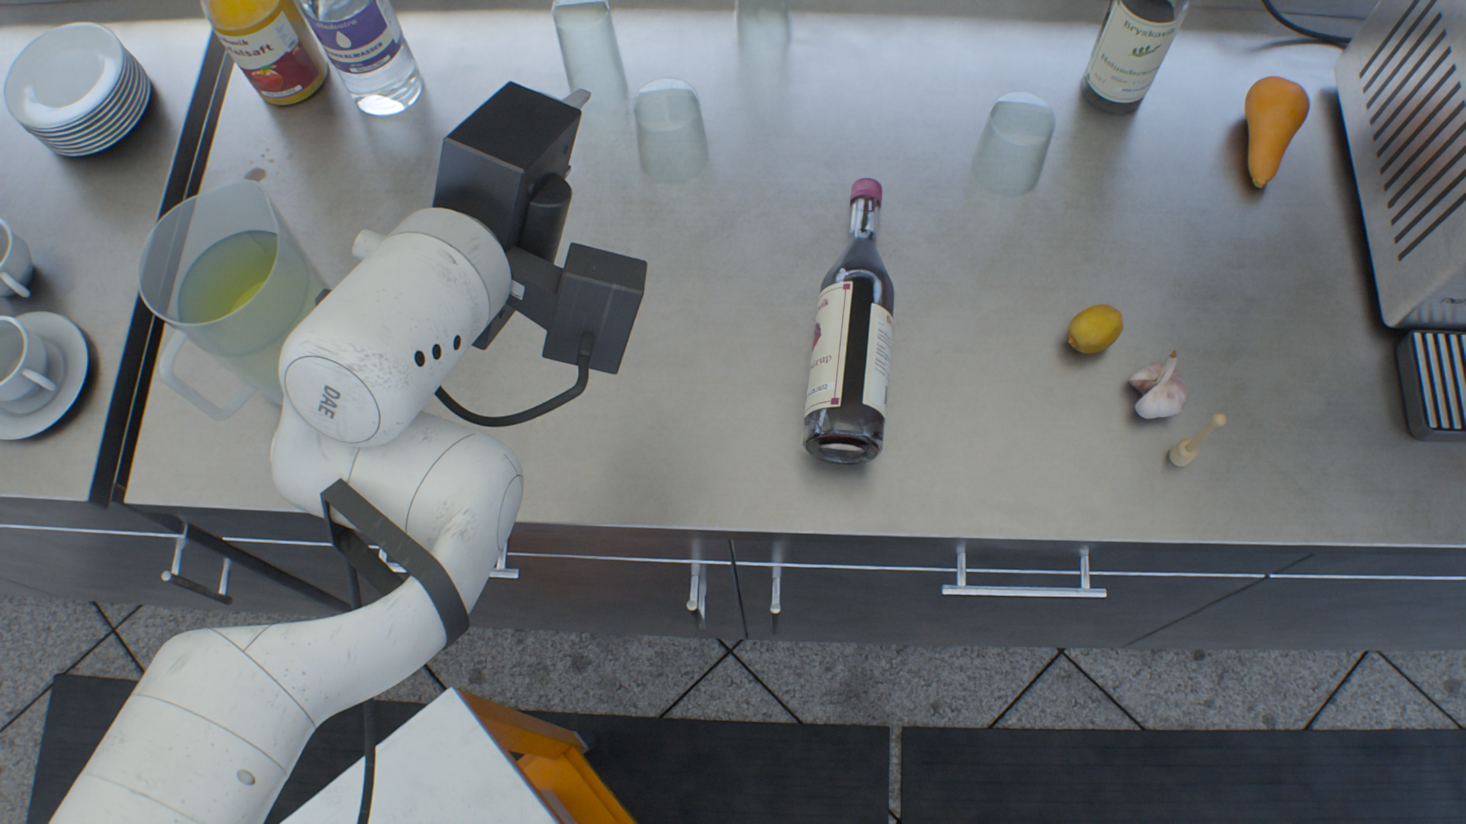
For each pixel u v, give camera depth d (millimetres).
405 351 532
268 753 486
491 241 607
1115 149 1150
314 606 1675
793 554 1157
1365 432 1036
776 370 1070
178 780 453
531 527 1042
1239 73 1182
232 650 489
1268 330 1075
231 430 1061
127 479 1110
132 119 1179
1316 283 1092
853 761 1796
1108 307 1038
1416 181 990
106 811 438
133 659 1885
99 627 1899
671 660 1865
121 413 1096
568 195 654
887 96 1176
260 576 1451
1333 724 1798
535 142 620
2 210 1158
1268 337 1073
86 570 1502
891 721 1824
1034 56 1192
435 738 1066
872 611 1468
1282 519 1009
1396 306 1027
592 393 1066
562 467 1042
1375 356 1063
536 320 636
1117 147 1150
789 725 1819
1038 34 1203
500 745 1091
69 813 441
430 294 558
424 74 1201
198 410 1069
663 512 1025
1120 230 1116
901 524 1016
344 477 569
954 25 1208
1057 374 1063
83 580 1590
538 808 1042
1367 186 1084
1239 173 1138
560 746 1551
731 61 1196
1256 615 1429
